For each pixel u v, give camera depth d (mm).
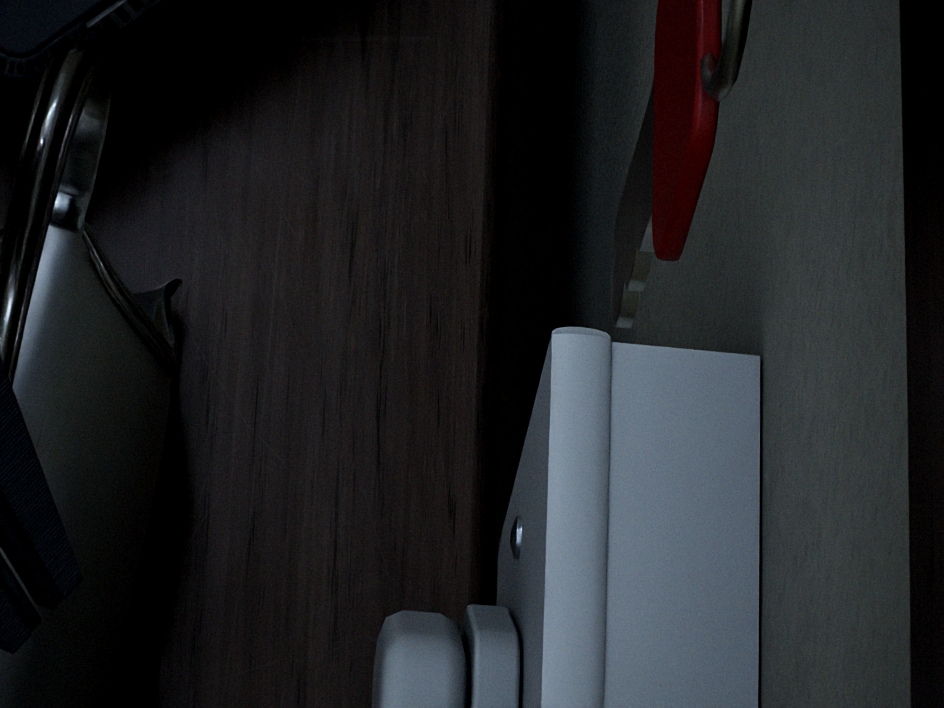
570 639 353
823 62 336
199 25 553
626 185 245
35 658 457
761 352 372
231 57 568
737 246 400
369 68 571
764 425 366
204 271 552
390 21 575
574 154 682
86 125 473
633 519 361
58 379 463
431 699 381
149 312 533
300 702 526
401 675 382
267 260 555
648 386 367
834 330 319
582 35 678
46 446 460
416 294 555
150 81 557
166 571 532
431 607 534
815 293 333
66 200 471
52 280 467
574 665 352
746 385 369
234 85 566
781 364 355
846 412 309
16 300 438
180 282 537
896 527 278
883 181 295
